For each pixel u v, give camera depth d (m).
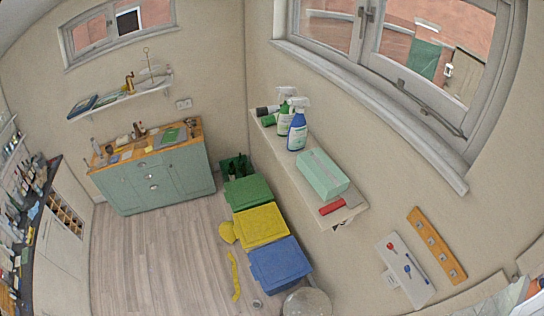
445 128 0.441
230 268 1.694
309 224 1.341
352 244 0.885
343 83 0.657
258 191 1.765
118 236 1.741
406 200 0.542
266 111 1.096
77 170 1.607
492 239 0.256
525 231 0.162
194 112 1.963
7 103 0.546
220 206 2.197
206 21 1.435
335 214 0.692
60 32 0.754
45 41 0.656
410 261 0.513
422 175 0.470
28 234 0.590
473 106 0.346
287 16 1.066
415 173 0.493
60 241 1.024
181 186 1.984
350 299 0.988
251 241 1.424
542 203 0.124
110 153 1.523
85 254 1.390
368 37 0.623
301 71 0.949
